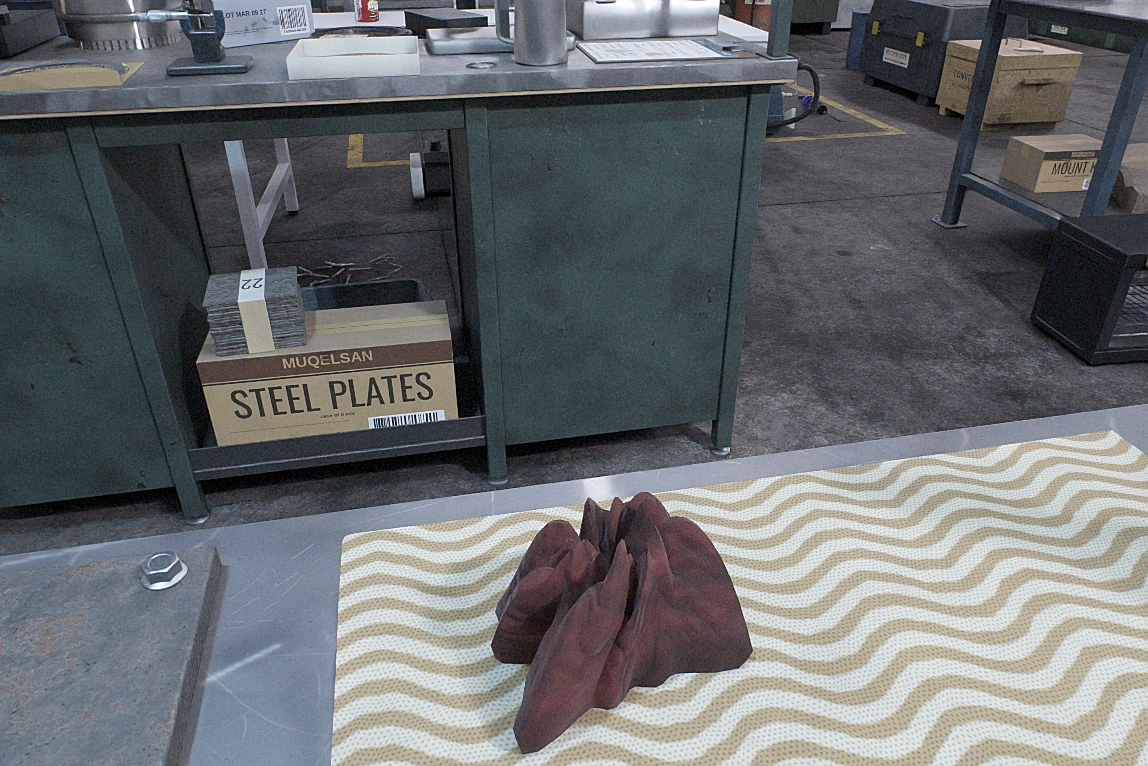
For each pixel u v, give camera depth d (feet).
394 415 5.822
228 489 6.164
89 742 0.911
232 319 5.304
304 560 1.227
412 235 10.796
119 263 4.832
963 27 16.364
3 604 1.090
